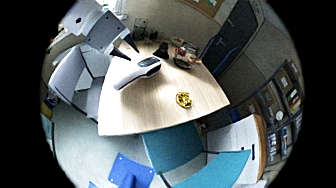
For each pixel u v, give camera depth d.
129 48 0.375
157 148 0.383
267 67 0.613
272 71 0.514
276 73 0.339
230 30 0.636
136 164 0.527
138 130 0.177
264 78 0.733
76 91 0.544
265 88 0.735
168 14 0.443
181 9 0.411
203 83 0.408
